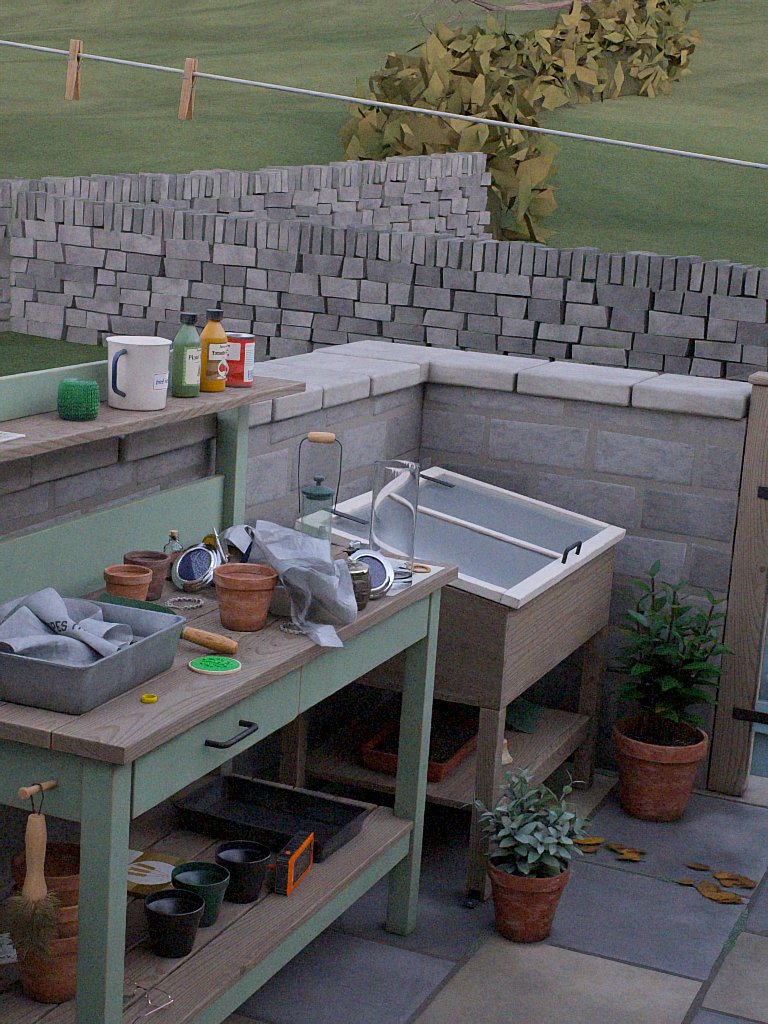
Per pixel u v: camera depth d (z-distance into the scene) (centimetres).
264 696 306.3
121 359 332.2
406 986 373.0
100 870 265.0
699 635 475.4
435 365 509.3
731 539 487.0
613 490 497.9
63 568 337.3
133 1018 295.3
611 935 404.1
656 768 468.9
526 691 518.8
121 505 355.1
